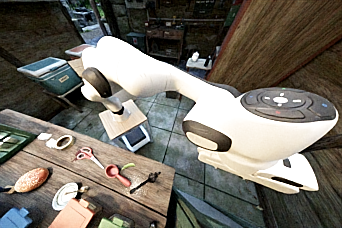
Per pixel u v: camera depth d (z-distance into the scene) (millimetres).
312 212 748
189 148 1382
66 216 317
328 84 857
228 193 1077
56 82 1390
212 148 176
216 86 217
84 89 497
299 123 89
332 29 829
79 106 1943
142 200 401
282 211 886
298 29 858
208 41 2603
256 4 815
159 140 1467
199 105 204
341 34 838
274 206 941
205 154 276
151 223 351
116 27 3004
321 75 915
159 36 2495
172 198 573
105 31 4207
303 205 789
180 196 478
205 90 226
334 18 793
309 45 911
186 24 2478
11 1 1133
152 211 382
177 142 1441
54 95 1488
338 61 855
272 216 928
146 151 1368
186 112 1799
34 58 1449
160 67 208
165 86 249
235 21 921
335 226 664
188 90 249
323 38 868
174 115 1761
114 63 201
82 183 443
